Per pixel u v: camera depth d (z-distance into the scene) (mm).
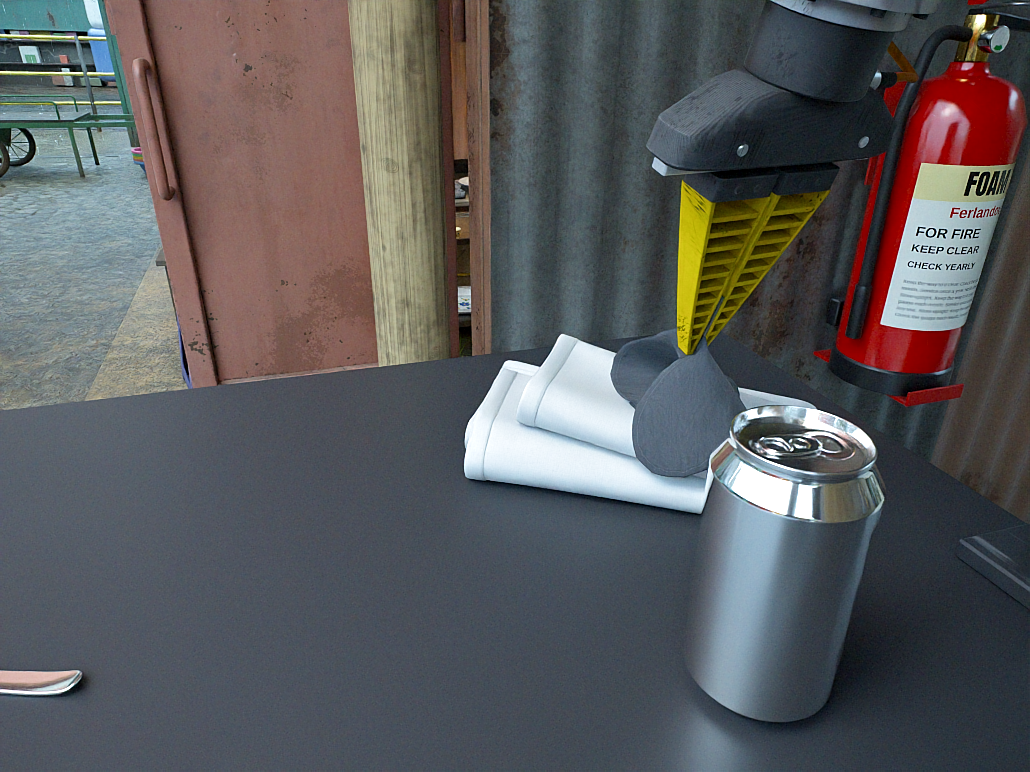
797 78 309
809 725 305
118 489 459
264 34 784
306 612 362
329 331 948
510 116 793
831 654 286
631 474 438
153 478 471
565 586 381
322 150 850
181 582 381
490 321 894
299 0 781
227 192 838
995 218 853
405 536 418
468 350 2656
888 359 924
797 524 255
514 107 789
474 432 461
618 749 294
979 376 1225
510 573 389
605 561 399
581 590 378
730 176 338
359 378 613
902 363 919
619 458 447
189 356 890
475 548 408
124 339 2716
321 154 852
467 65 835
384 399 578
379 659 335
